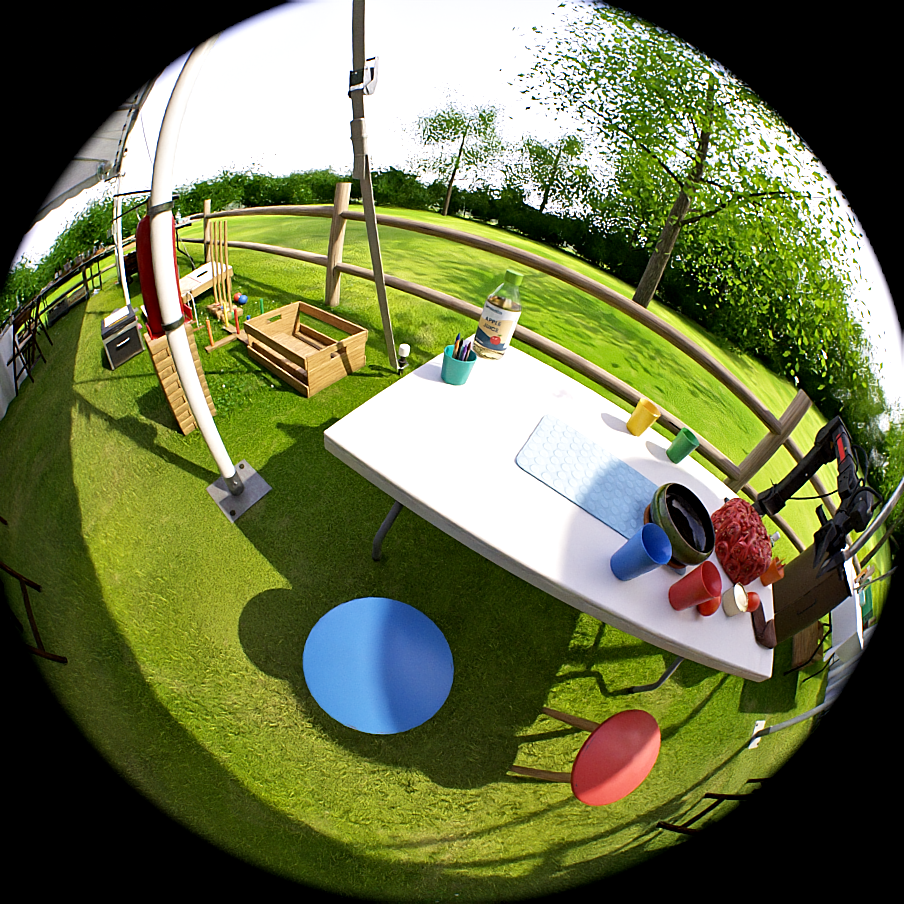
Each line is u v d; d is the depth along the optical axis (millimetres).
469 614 787
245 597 645
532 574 380
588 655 720
